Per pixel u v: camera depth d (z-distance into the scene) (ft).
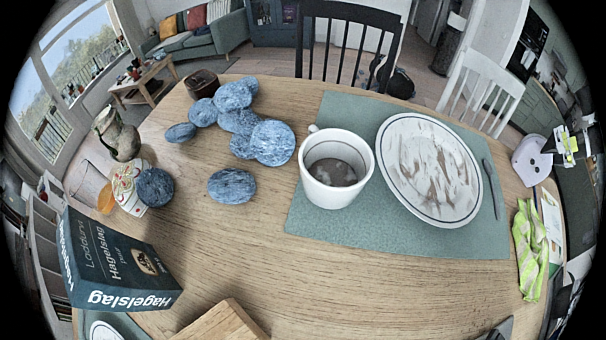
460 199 0.691
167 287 0.488
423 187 0.755
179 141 0.864
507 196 0.716
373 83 5.315
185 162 0.882
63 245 0.172
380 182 0.789
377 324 0.508
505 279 0.474
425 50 7.728
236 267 0.633
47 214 1.357
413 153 0.851
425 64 6.564
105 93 5.571
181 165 0.873
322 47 6.795
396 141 0.859
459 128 0.979
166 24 5.715
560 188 2.688
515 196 0.708
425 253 0.620
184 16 5.753
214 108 0.981
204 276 0.608
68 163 4.283
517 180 0.767
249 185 0.714
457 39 4.298
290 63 5.993
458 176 0.778
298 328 0.519
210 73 1.140
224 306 0.487
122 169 0.657
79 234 0.235
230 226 0.715
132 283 0.333
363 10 1.458
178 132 0.852
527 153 0.648
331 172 0.797
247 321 0.490
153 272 0.490
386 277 0.599
